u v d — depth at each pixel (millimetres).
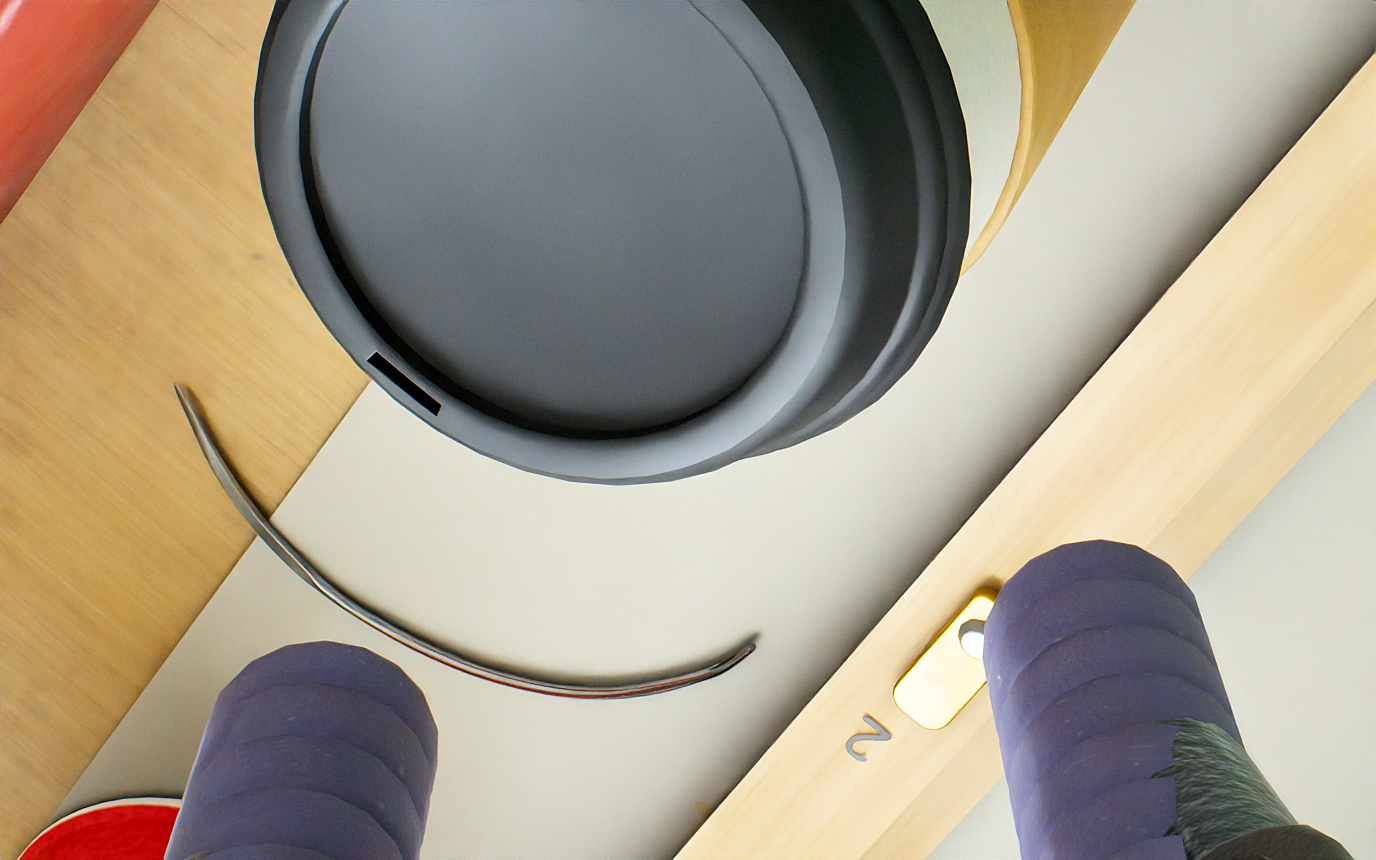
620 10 290
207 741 203
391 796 199
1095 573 211
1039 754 195
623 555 452
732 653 453
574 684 464
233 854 187
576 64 293
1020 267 414
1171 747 191
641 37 290
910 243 296
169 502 474
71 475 478
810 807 443
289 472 465
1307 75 391
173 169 450
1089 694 197
